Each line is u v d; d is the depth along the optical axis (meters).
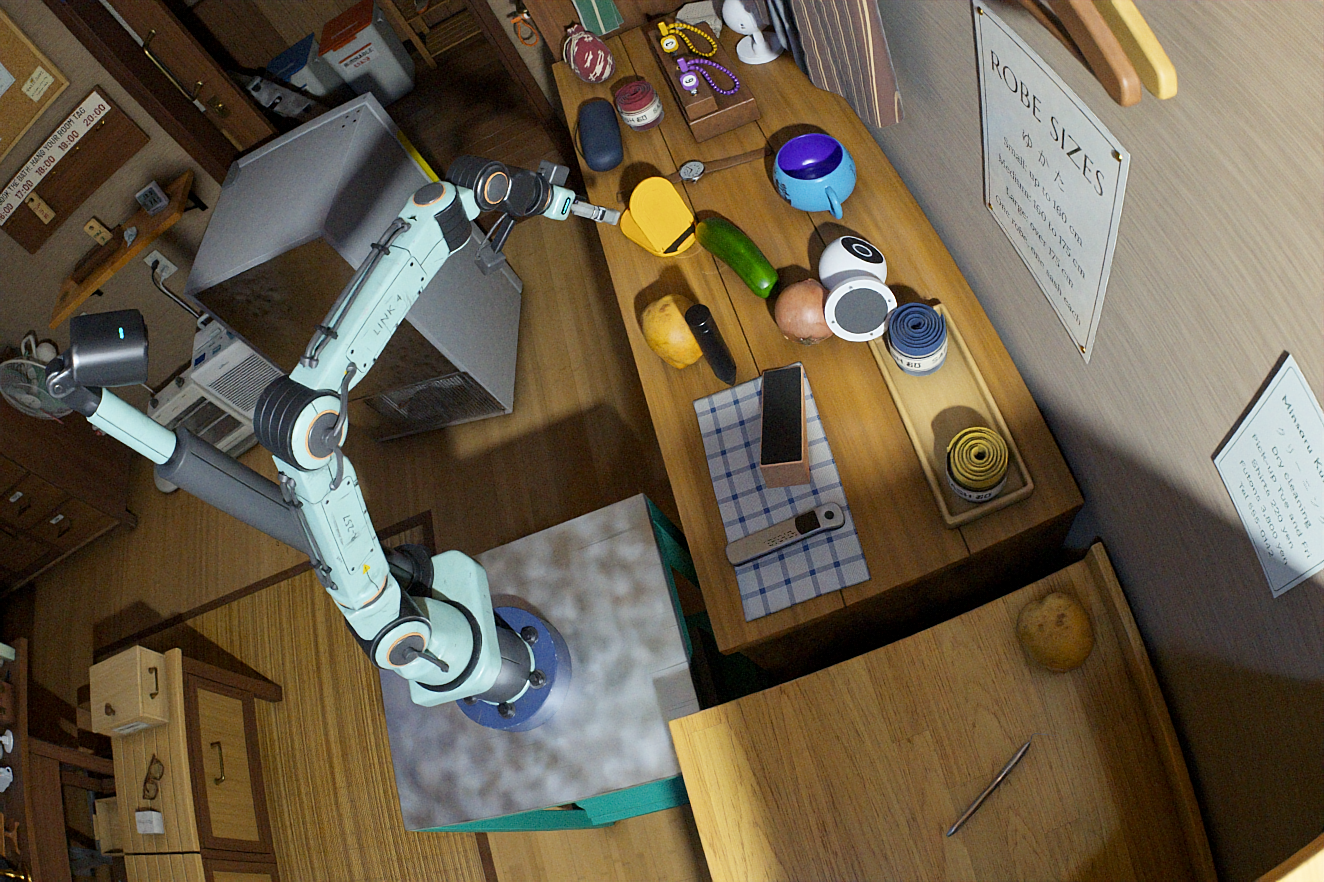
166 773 1.517
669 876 1.502
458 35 3.159
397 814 1.751
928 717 0.739
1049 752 0.678
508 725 0.958
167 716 1.581
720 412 0.912
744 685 1.503
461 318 1.959
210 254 1.593
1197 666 0.541
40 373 1.922
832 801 0.732
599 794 0.930
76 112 1.546
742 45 1.185
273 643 2.110
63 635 2.526
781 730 0.783
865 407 0.859
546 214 0.780
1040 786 0.665
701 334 0.811
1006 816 0.664
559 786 0.946
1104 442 0.645
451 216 0.649
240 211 1.626
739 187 1.058
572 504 1.985
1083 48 0.283
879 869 0.683
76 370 0.467
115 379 0.499
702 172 1.080
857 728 0.758
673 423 0.928
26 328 2.083
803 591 0.790
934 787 0.704
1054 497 0.744
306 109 2.493
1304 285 0.271
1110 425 0.616
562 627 1.046
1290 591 0.357
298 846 1.787
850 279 0.820
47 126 1.541
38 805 1.327
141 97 1.624
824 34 0.715
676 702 0.951
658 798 1.450
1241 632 0.441
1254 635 0.420
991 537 0.750
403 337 1.805
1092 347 0.596
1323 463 0.293
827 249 0.881
